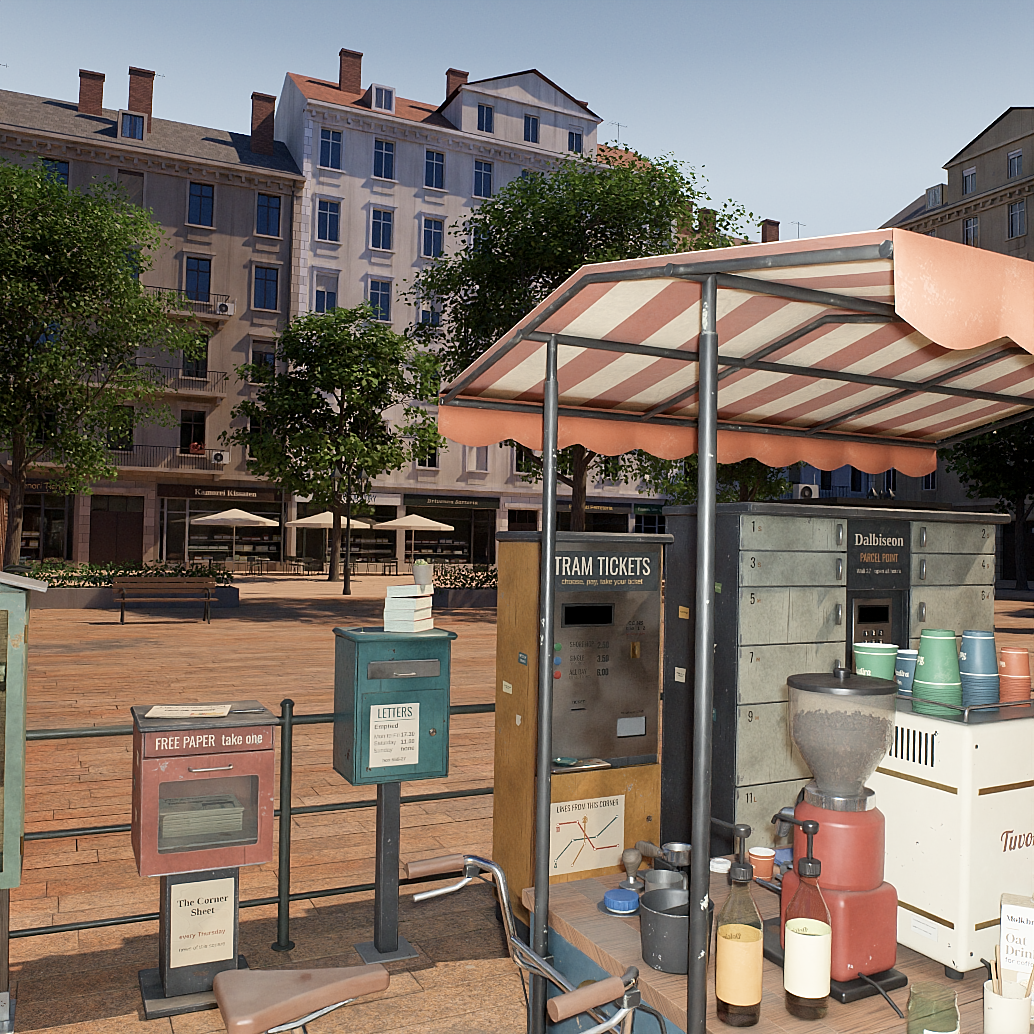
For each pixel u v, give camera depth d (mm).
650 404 2566
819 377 2334
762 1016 1529
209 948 3380
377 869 3821
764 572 4181
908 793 1747
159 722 3245
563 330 2006
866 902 1611
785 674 4225
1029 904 1522
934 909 1683
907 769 1751
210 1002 3303
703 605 1489
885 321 1840
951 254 1117
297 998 1421
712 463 1496
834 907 1600
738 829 1519
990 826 1659
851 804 1636
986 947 1652
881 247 1090
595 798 3961
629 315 1948
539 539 3848
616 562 4042
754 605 4154
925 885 1703
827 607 4339
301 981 1472
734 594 4153
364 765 3632
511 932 1866
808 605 4290
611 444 2593
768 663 4183
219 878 3402
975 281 1137
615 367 2234
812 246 1240
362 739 3630
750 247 1313
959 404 2714
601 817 3972
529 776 3893
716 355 1504
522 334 1956
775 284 1567
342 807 3955
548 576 1973
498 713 4182
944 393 2531
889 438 3064
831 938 1602
